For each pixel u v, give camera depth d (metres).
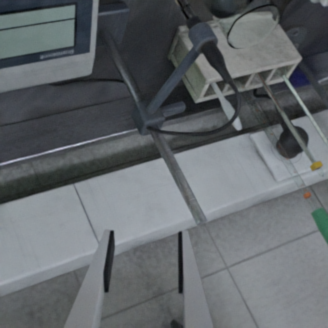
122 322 0.678
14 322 0.646
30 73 0.585
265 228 0.800
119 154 0.802
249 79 0.755
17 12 0.520
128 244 0.696
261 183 0.776
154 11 0.683
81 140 0.775
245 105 0.906
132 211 0.702
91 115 0.801
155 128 0.568
